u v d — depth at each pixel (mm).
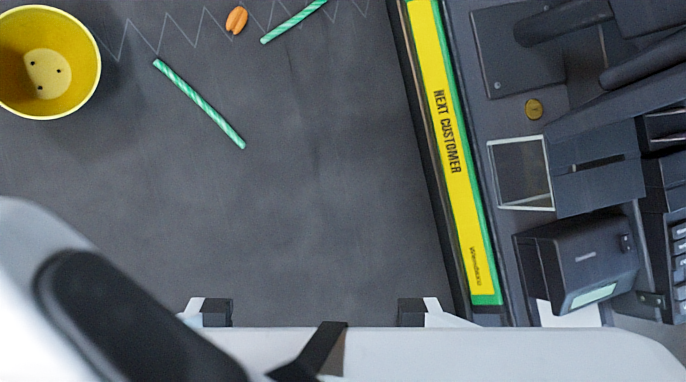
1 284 71
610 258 800
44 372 69
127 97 697
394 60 802
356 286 784
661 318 844
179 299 715
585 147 755
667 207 790
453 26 829
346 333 196
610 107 591
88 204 684
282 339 192
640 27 671
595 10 716
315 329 200
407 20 795
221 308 238
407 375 173
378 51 795
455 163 791
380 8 796
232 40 735
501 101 852
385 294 796
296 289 759
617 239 804
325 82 772
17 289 72
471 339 193
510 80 848
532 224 868
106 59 691
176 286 714
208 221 725
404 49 788
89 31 685
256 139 744
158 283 707
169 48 712
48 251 82
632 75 620
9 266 74
